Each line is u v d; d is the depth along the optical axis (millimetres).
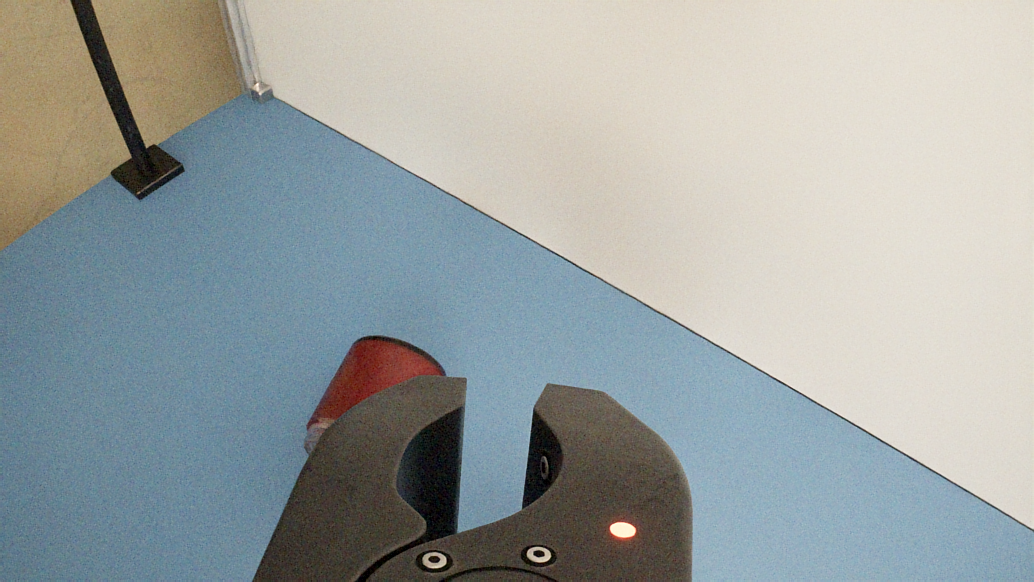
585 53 509
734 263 554
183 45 1361
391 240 701
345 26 664
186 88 1430
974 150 367
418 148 724
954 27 330
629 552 117
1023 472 482
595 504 130
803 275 516
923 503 531
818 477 550
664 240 588
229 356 612
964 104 354
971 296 428
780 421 583
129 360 605
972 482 527
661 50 467
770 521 527
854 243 467
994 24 313
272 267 676
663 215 570
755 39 417
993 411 470
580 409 175
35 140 1205
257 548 504
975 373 462
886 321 490
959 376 474
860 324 509
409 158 746
